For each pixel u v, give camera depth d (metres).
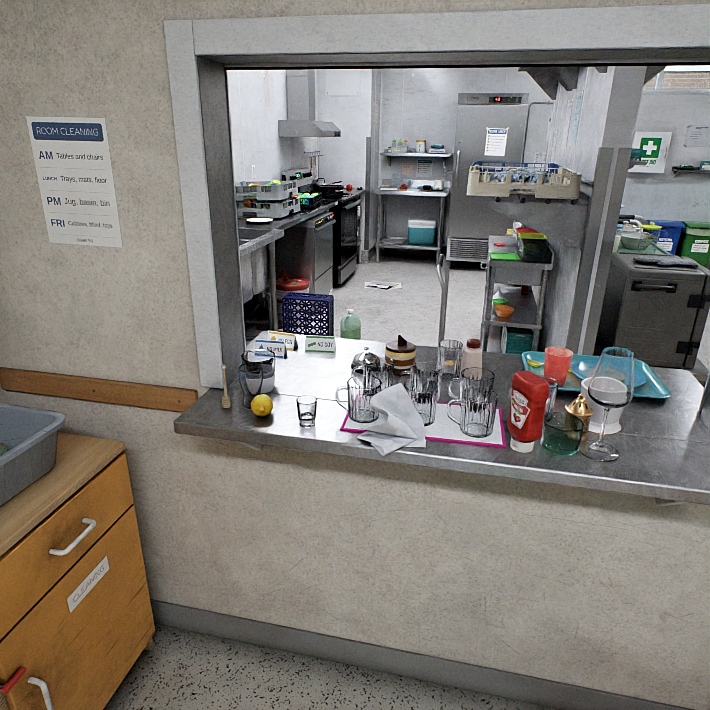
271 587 1.681
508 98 5.866
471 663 1.613
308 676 1.677
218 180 1.300
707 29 0.945
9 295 1.498
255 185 4.207
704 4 0.934
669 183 6.486
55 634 1.283
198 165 1.233
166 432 1.551
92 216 1.353
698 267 2.601
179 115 1.201
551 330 3.279
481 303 5.410
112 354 1.493
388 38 1.058
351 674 1.685
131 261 1.376
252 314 4.902
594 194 2.416
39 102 1.277
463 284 6.086
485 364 1.618
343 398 1.398
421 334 4.551
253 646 1.772
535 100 6.484
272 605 1.708
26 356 1.563
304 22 1.080
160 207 1.305
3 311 1.522
